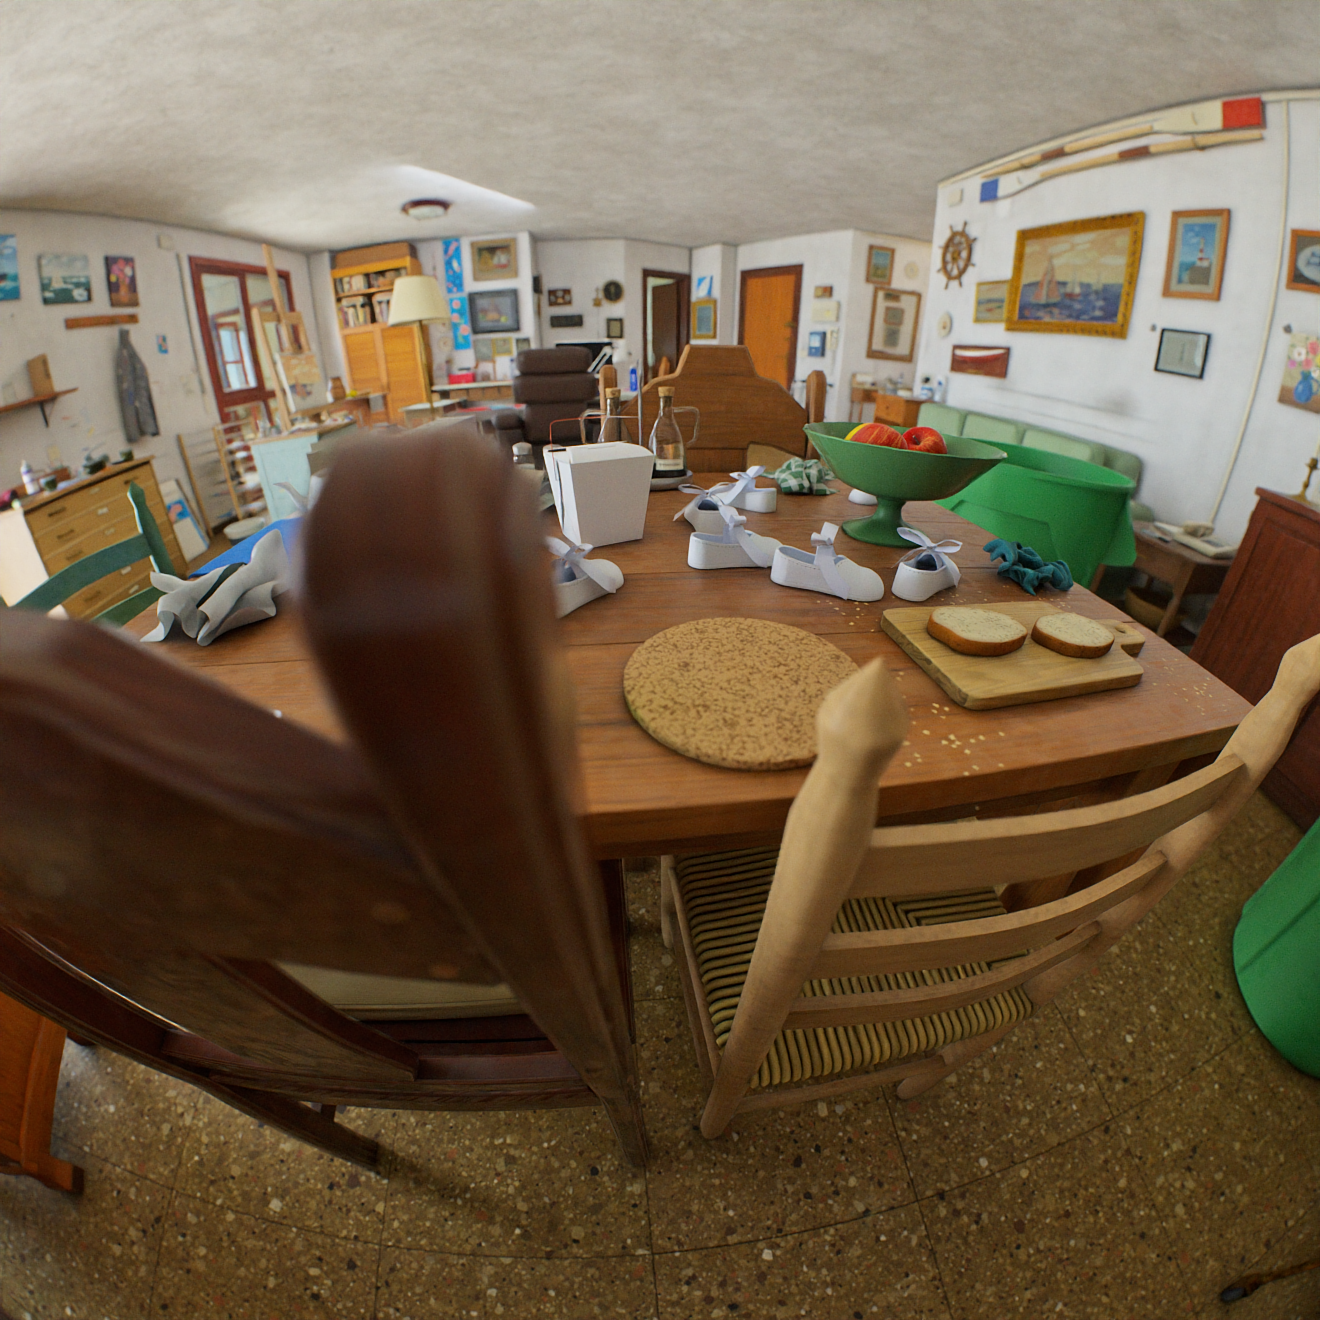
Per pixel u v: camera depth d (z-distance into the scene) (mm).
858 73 1590
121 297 2037
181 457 2890
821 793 184
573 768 98
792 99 1926
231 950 128
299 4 814
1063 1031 704
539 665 68
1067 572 538
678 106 2075
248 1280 344
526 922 100
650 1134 632
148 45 644
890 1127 620
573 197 3622
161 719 79
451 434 58
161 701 81
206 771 83
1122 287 1694
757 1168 586
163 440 2691
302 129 1714
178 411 2796
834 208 3733
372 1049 254
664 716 321
